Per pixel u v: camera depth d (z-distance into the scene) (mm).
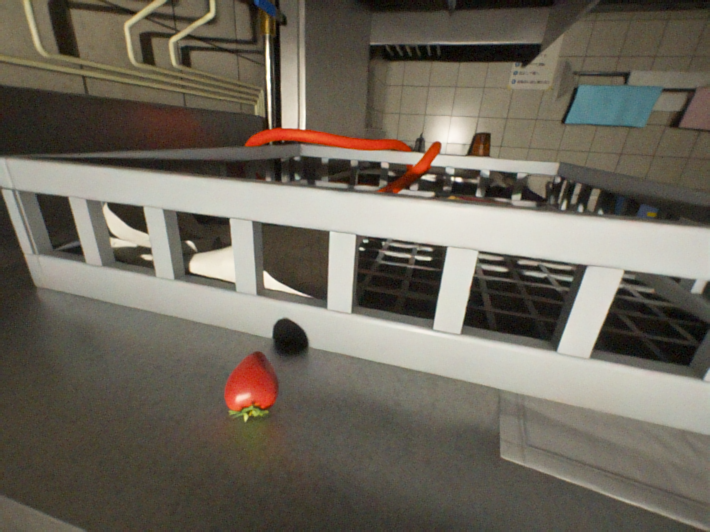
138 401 157
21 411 148
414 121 1937
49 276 245
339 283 182
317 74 772
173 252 210
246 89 609
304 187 168
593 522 118
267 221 179
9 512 118
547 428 154
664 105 1529
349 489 124
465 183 1225
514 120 1801
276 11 604
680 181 1701
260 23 629
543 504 123
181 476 125
